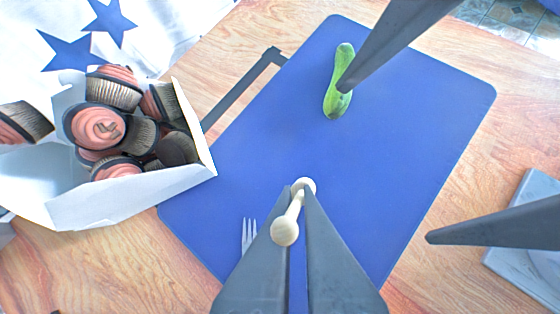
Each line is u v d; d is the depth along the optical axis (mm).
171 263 346
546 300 276
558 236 71
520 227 78
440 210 332
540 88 377
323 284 82
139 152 310
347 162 365
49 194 299
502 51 407
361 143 374
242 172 378
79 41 341
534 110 366
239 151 391
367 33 447
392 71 413
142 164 327
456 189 339
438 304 295
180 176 302
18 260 372
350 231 331
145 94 313
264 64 453
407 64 414
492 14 1416
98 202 258
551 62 390
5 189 264
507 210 88
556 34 1323
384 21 115
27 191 281
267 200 359
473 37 423
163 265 346
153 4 398
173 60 737
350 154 369
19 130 290
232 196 367
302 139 387
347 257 91
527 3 1416
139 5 387
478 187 337
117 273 349
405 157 358
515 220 79
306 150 379
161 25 435
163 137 334
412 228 324
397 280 308
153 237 362
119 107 277
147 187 284
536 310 283
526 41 1328
